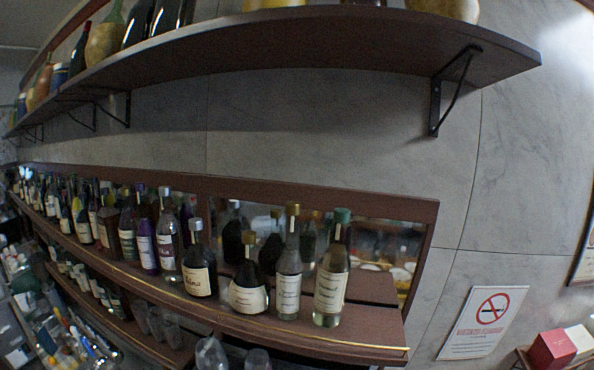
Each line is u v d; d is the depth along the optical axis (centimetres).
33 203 85.0
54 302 98.8
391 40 29.0
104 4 57.5
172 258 56.0
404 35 26.4
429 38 25.3
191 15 40.7
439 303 54.2
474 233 47.9
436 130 43.5
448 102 43.1
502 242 46.1
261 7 30.7
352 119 49.7
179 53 37.1
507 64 23.4
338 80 48.3
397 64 39.0
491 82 33.6
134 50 32.8
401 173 49.7
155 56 36.6
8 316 78.7
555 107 33.2
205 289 53.4
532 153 39.0
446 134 45.0
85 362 81.4
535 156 38.9
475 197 46.2
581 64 23.9
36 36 67.0
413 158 48.3
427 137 46.4
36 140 97.5
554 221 39.7
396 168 49.8
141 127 64.9
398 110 46.7
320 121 51.5
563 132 33.8
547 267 42.5
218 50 37.7
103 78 43.2
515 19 30.4
